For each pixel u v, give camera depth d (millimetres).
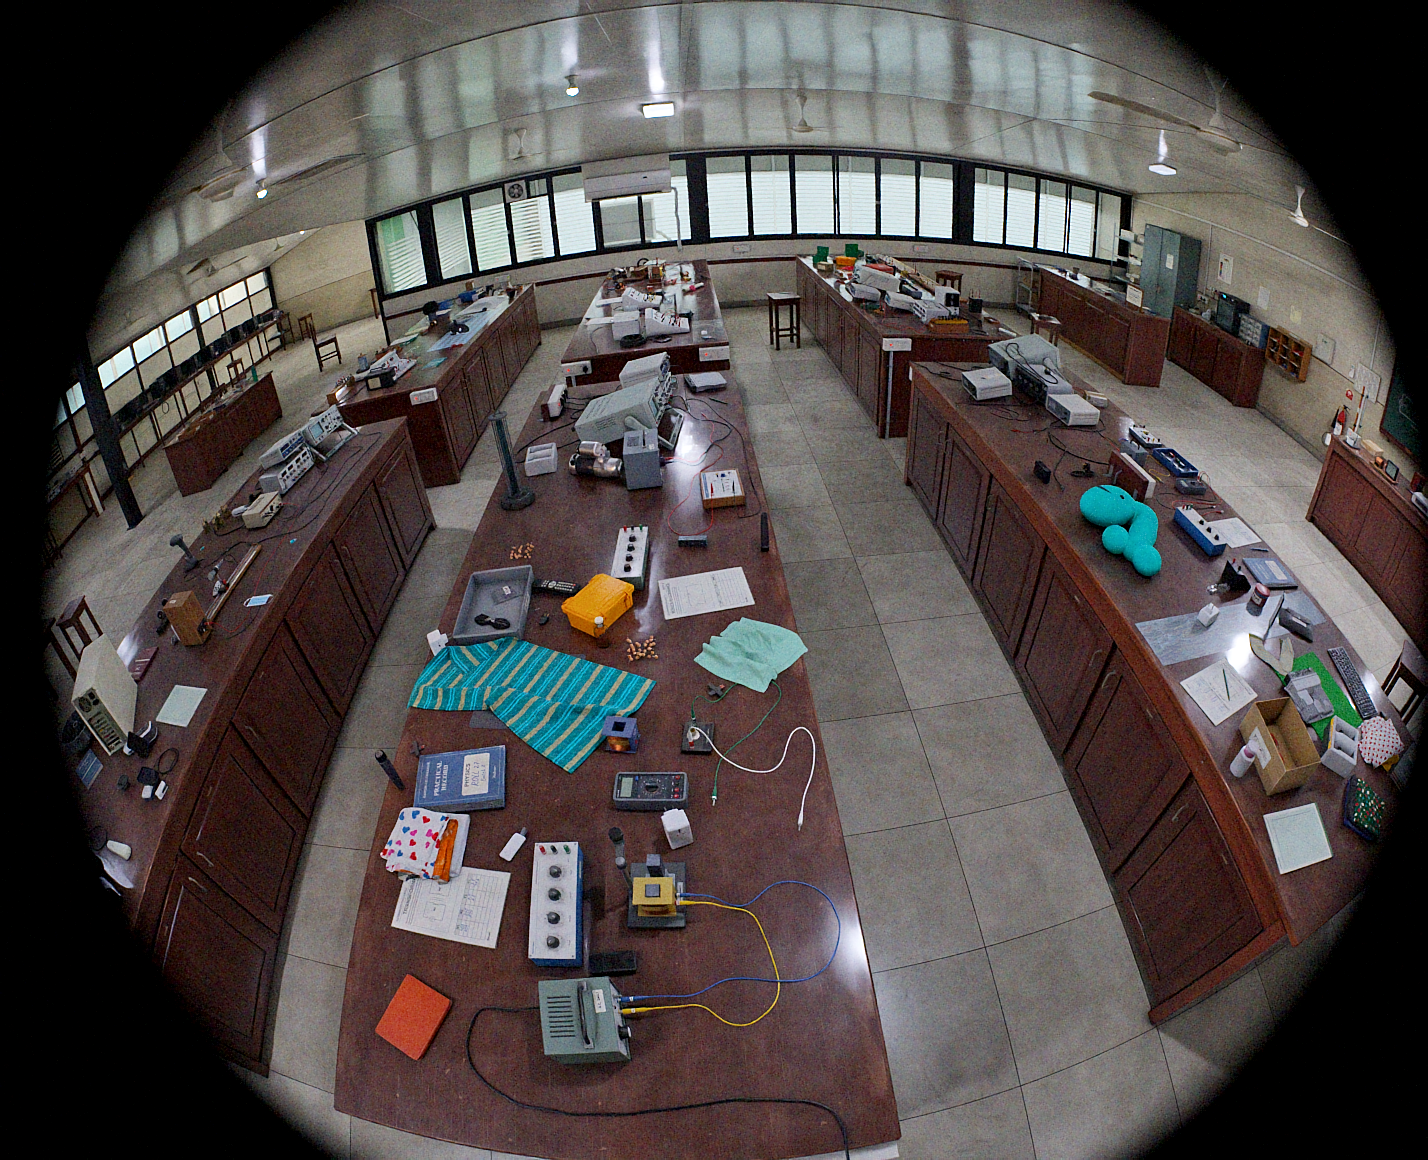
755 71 3539
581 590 2093
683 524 2530
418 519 4027
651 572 2294
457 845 1409
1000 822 2344
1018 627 2864
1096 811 2136
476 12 1292
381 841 1417
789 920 1274
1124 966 1720
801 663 1907
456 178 6358
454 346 5136
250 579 2430
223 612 2235
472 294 6897
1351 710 1427
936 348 4612
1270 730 1465
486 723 1757
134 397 6942
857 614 3411
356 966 1113
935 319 4549
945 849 2281
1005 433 3110
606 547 2433
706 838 1457
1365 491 3158
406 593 3752
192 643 2043
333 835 2334
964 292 8696
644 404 2928
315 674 2603
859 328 5172
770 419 5424
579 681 1879
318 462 3424
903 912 2086
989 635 3218
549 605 2175
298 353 10892
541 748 1681
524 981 1147
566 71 2784
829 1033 1049
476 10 1271
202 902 1401
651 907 1221
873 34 2186
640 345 4494
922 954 1939
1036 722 2734
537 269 8006
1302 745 1314
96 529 5443
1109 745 2066
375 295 12157
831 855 1400
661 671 1908
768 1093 948
